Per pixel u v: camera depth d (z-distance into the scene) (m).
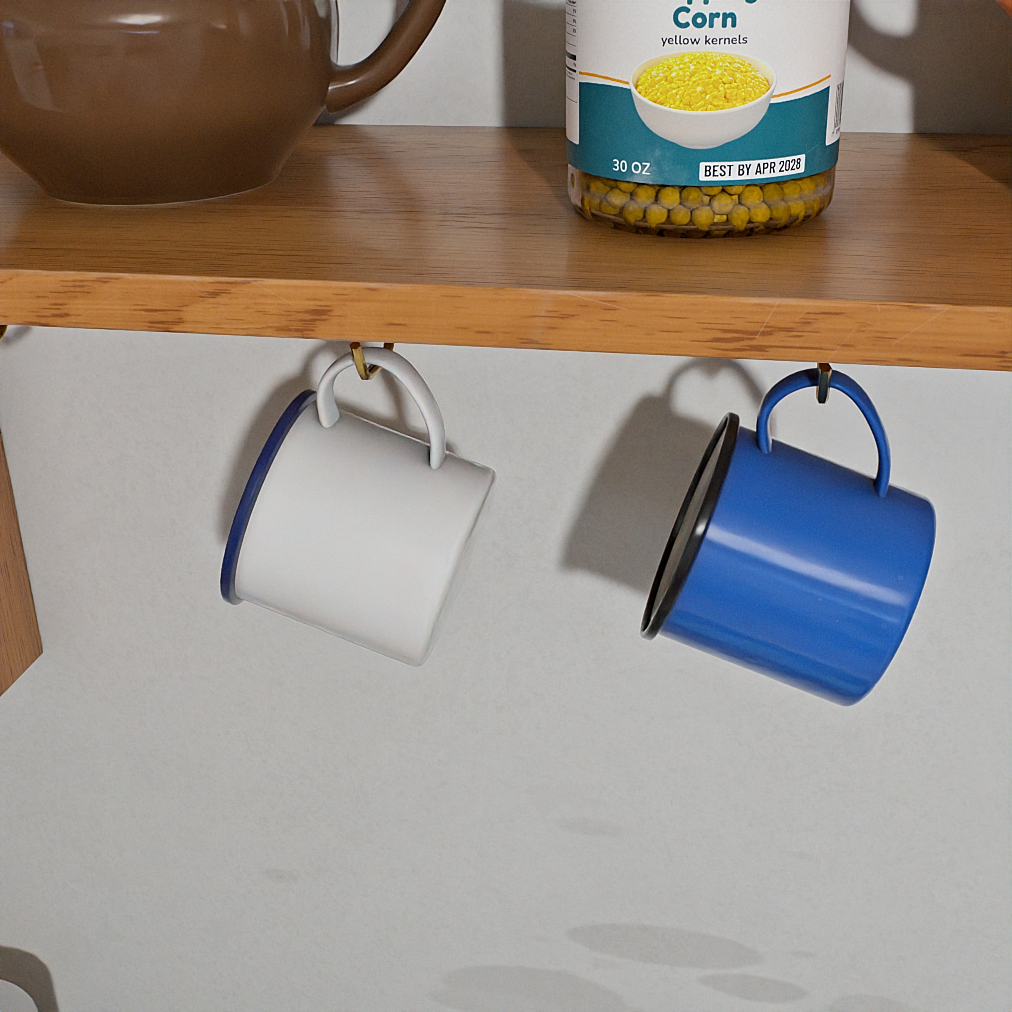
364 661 0.760
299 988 0.876
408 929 0.837
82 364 0.717
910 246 0.420
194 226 0.462
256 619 0.763
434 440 0.508
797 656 0.478
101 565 0.769
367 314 0.401
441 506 0.502
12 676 0.768
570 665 0.734
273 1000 0.886
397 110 0.628
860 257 0.410
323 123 0.638
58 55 0.443
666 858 0.775
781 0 0.402
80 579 0.776
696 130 0.415
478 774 0.777
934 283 0.385
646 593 0.707
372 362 0.500
